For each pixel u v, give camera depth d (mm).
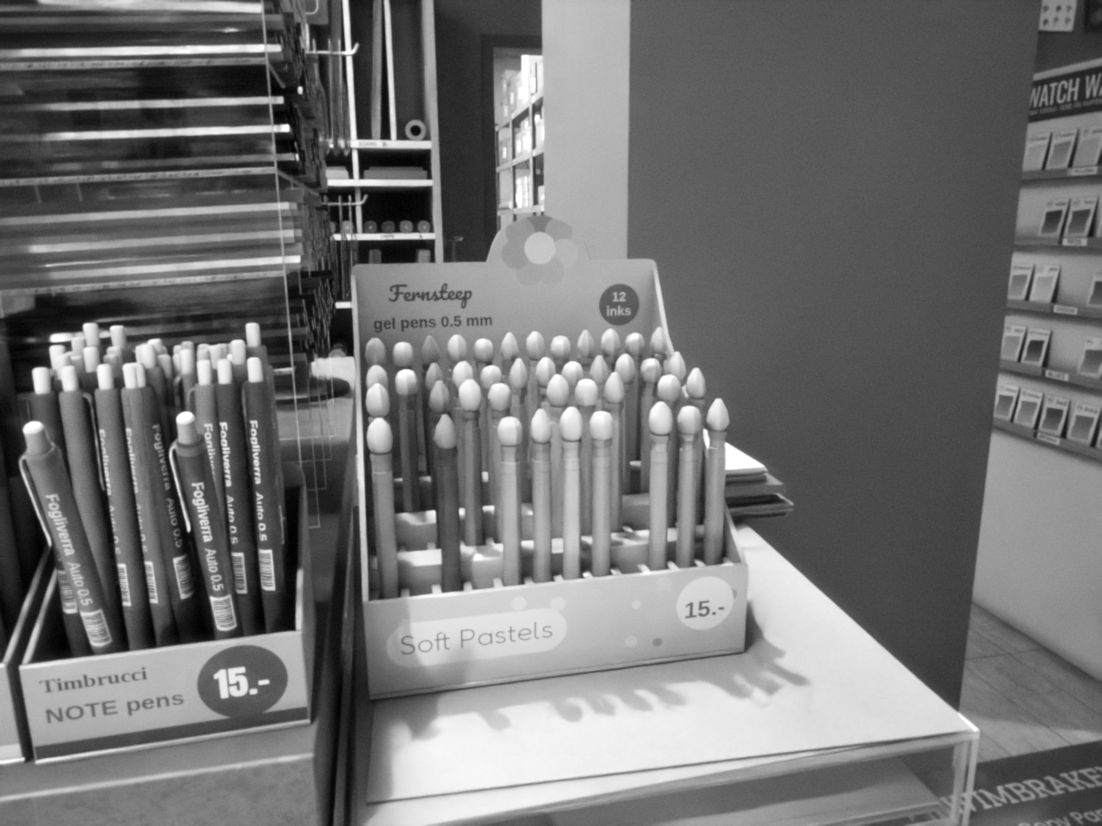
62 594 315
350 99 3079
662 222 795
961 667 1003
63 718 301
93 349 310
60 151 399
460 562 438
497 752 383
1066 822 912
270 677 318
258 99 409
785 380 863
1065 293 2186
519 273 557
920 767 1024
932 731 396
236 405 316
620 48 778
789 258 833
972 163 854
